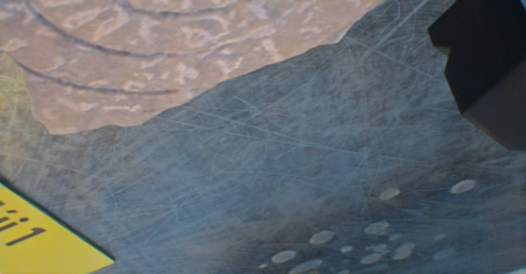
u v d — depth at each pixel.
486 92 0.083
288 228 0.303
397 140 0.272
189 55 0.203
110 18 0.186
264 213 0.289
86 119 0.212
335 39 0.212
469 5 0.092
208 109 0.233
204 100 0.229
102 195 0.254
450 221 0.334
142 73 0.203
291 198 0.285
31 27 0.181
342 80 0.238
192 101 0.228
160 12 0.189
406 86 0.248
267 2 0.195
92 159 0.238
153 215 0.271
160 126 0.233
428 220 0.328
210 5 0.191
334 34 0.211
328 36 0.211
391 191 0.300
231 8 0.193
